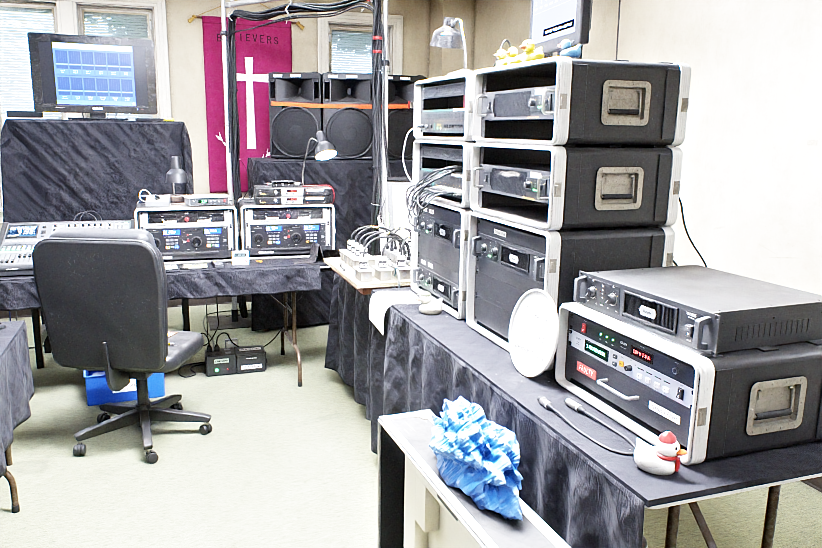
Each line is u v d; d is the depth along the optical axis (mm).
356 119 5139
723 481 1390
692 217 3579
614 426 1643
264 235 3979
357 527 2636
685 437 1473
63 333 2964
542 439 1672
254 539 2550
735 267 3327
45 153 4050
